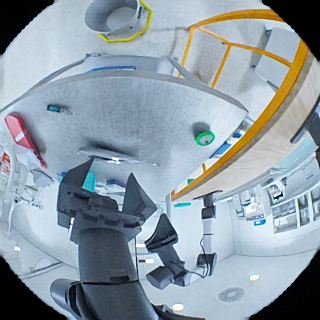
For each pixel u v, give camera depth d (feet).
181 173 1.012
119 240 0.248
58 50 1.015
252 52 1.244
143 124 0.488
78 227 0.219
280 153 0.633
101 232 0.236
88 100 0.343
